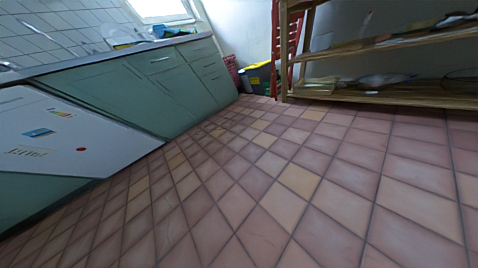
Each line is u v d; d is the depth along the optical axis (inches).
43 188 25.42
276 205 16.70
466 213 11.49
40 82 20.12
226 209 18.20
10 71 17.06
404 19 21.33
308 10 26.30
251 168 23.06
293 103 39.52
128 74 26.18
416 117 21.71
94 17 29.84
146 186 27.44
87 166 28.41
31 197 24.82
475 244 10.06
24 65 26.63
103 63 23.01
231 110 50.25
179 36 31.13
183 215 19.37
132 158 34.85
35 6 24.55
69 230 23.55
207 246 15.18
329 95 30.46
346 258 11.37
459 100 18.46
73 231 23.08
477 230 10.57
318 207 15.16
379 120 23.58
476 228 10.67
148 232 18.77
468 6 17.34
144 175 31.04
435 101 19.26
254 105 47.53
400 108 24.52
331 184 16.85
